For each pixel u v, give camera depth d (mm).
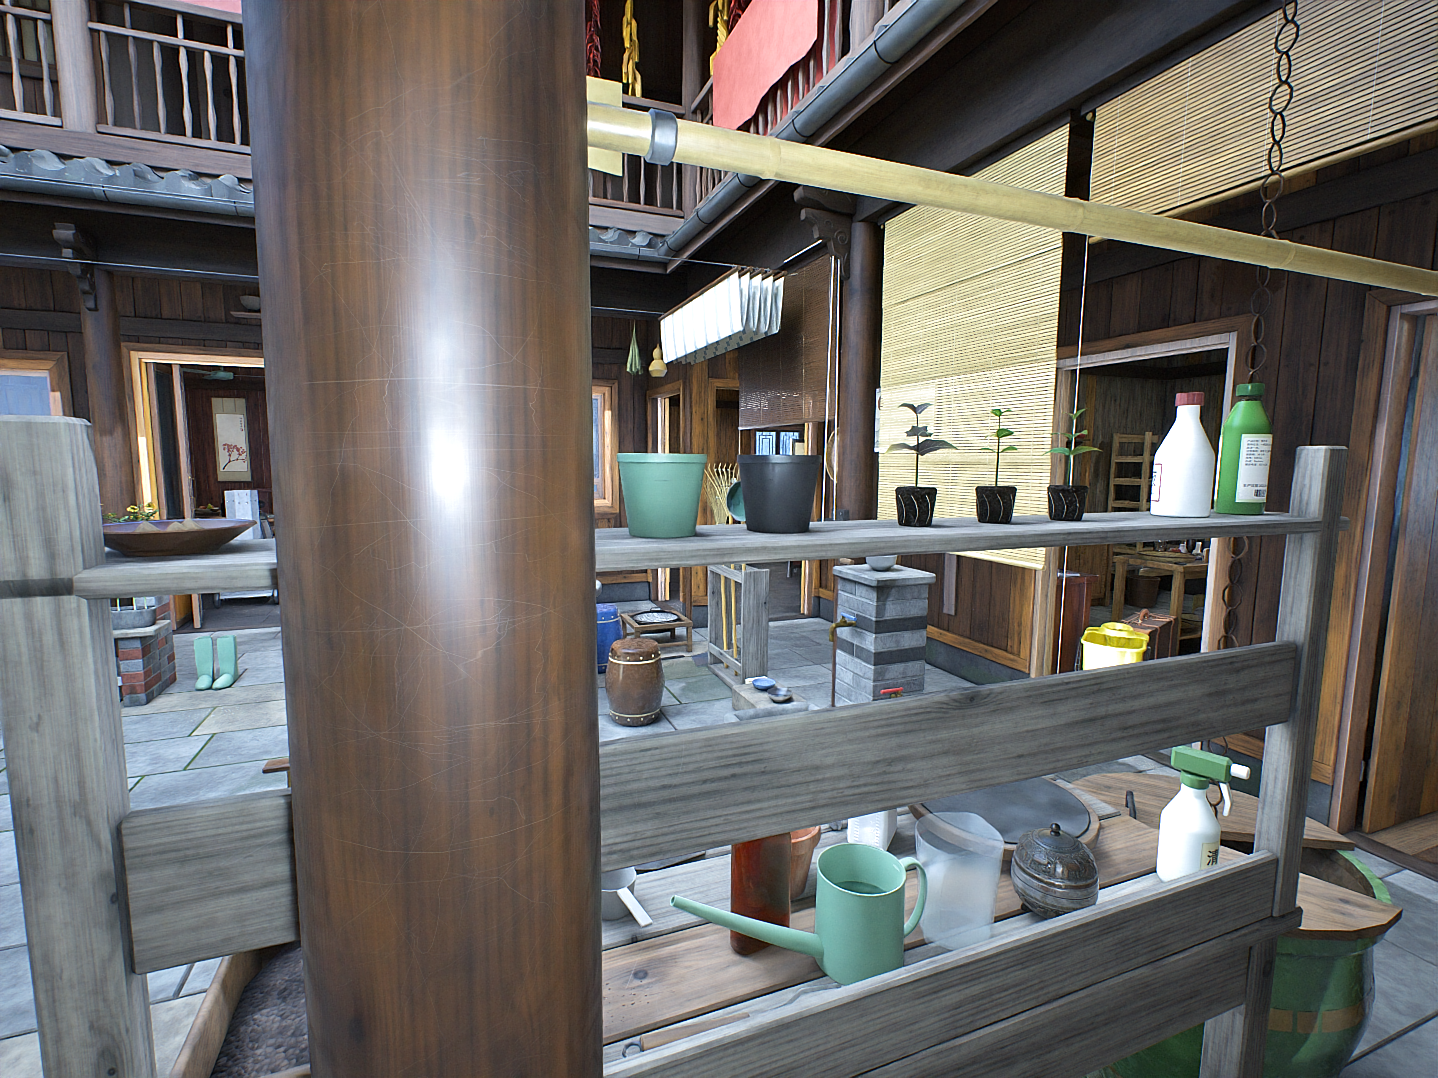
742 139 454
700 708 4008
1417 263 2380
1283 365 2770
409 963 359
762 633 4201
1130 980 891
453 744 351
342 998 367
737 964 903
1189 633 5054
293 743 375
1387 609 3004
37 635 434
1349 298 2561
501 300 342
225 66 5325
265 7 319
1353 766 2650
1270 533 895
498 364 344
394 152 315
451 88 320
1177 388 7620
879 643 2691
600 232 5208
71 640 441
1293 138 1624
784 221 3911
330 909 365
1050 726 795
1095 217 576
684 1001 841
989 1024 809
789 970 893
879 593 2662
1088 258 3552
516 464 355
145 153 4136
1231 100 1748
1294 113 1621
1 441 417
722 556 605
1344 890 1305
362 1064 369
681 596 6013
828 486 6128
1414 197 2382
